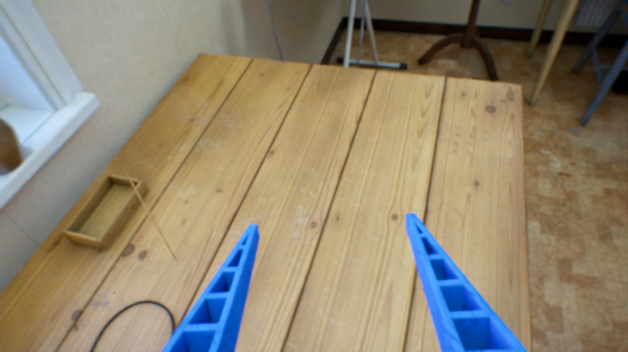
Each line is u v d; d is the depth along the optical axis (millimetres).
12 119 695
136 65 868
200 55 1040
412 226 184
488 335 132
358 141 782
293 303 579
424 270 158
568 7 1559
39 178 692
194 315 146
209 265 635
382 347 529
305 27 1866
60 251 676
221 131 838
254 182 737
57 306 610
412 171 720
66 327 587
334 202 691
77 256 667
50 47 660
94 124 786
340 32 2447
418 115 815
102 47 774
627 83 1895
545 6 1952
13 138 587
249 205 704
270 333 554
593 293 1310
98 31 759
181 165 787
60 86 685
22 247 683
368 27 1808
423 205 670
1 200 593
